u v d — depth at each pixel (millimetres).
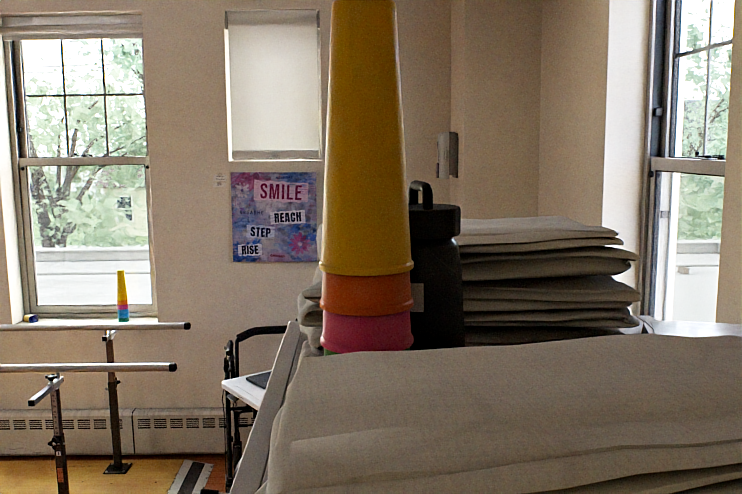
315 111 3922
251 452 495
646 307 2631
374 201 447
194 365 4098
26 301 4170
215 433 4079
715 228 2129
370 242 449
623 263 642
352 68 440
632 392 316
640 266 2650
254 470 467
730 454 261
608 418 294
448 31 3857
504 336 639
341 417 301
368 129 443
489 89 3457
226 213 3972
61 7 3784
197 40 3829
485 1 3395
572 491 250
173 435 4074
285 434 292
